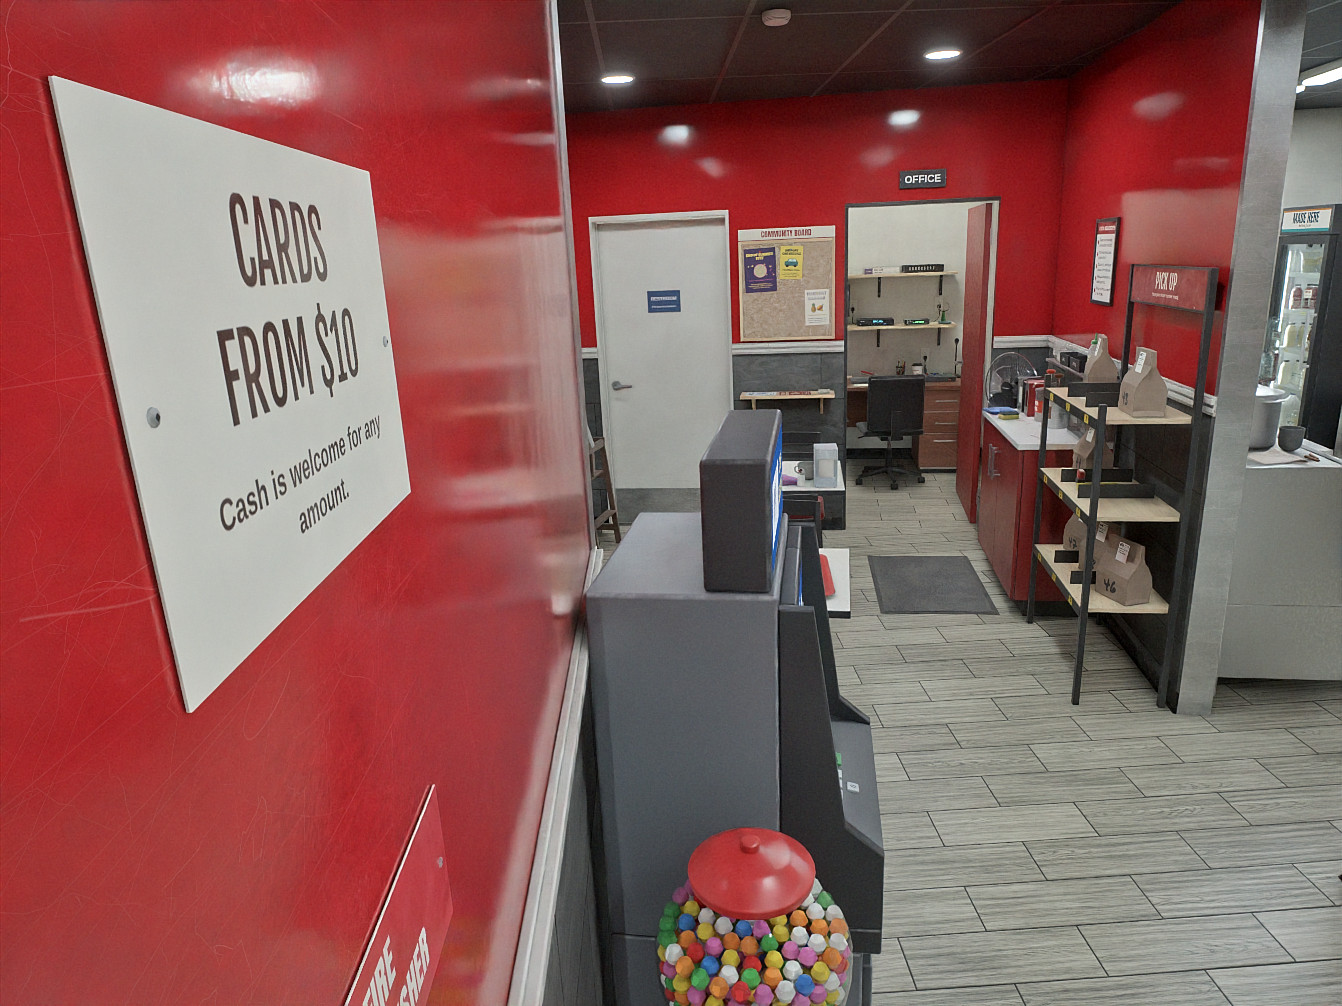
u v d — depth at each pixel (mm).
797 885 1042
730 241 5522
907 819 2907
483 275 760
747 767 1341
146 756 234
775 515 1360
